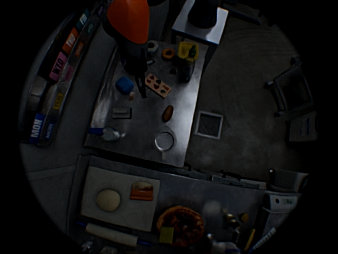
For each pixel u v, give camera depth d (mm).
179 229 626
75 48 449
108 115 794
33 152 393
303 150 1691
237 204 750
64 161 572
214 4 785
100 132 540
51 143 442
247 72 1846
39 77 359
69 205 635
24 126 338
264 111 1762
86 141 699
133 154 763
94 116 724
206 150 1667
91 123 715
